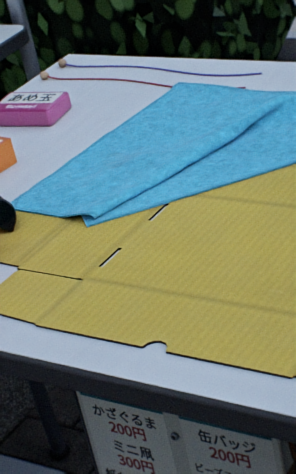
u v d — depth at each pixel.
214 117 1.262
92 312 0.967
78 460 1.924
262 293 0.940
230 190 1.109
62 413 2.046
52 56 1.902
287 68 1.357
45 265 1.054
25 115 1.353
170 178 1.153
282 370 0.844
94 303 0.979
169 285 0.980
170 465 1.198
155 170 1.155
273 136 1.190
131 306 0.963
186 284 0.976
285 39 2.118
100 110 1.361
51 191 1.180
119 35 1.818
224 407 0.831
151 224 1.082
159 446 1.192
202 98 1.324
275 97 1.225
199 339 0.900
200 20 1.770
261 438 1.100
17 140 1.332
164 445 1.187
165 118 1.295
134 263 1.024
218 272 0.982
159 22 1.760
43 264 1.056
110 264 1.031
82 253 1.060
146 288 0.984
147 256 1.030
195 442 1.157
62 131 1.329
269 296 0.934
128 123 1.304
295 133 1.186
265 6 1.918
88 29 1.845
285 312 0.910
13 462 1.826
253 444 1.111
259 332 0.892
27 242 1.100
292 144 1.165
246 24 1.820
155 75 1.424
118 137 1.275
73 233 1.097
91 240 1.078
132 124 1.300
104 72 1.470
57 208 1.145
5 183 1.235
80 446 1.955
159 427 1.176
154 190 1.137
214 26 1.803
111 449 1.240
